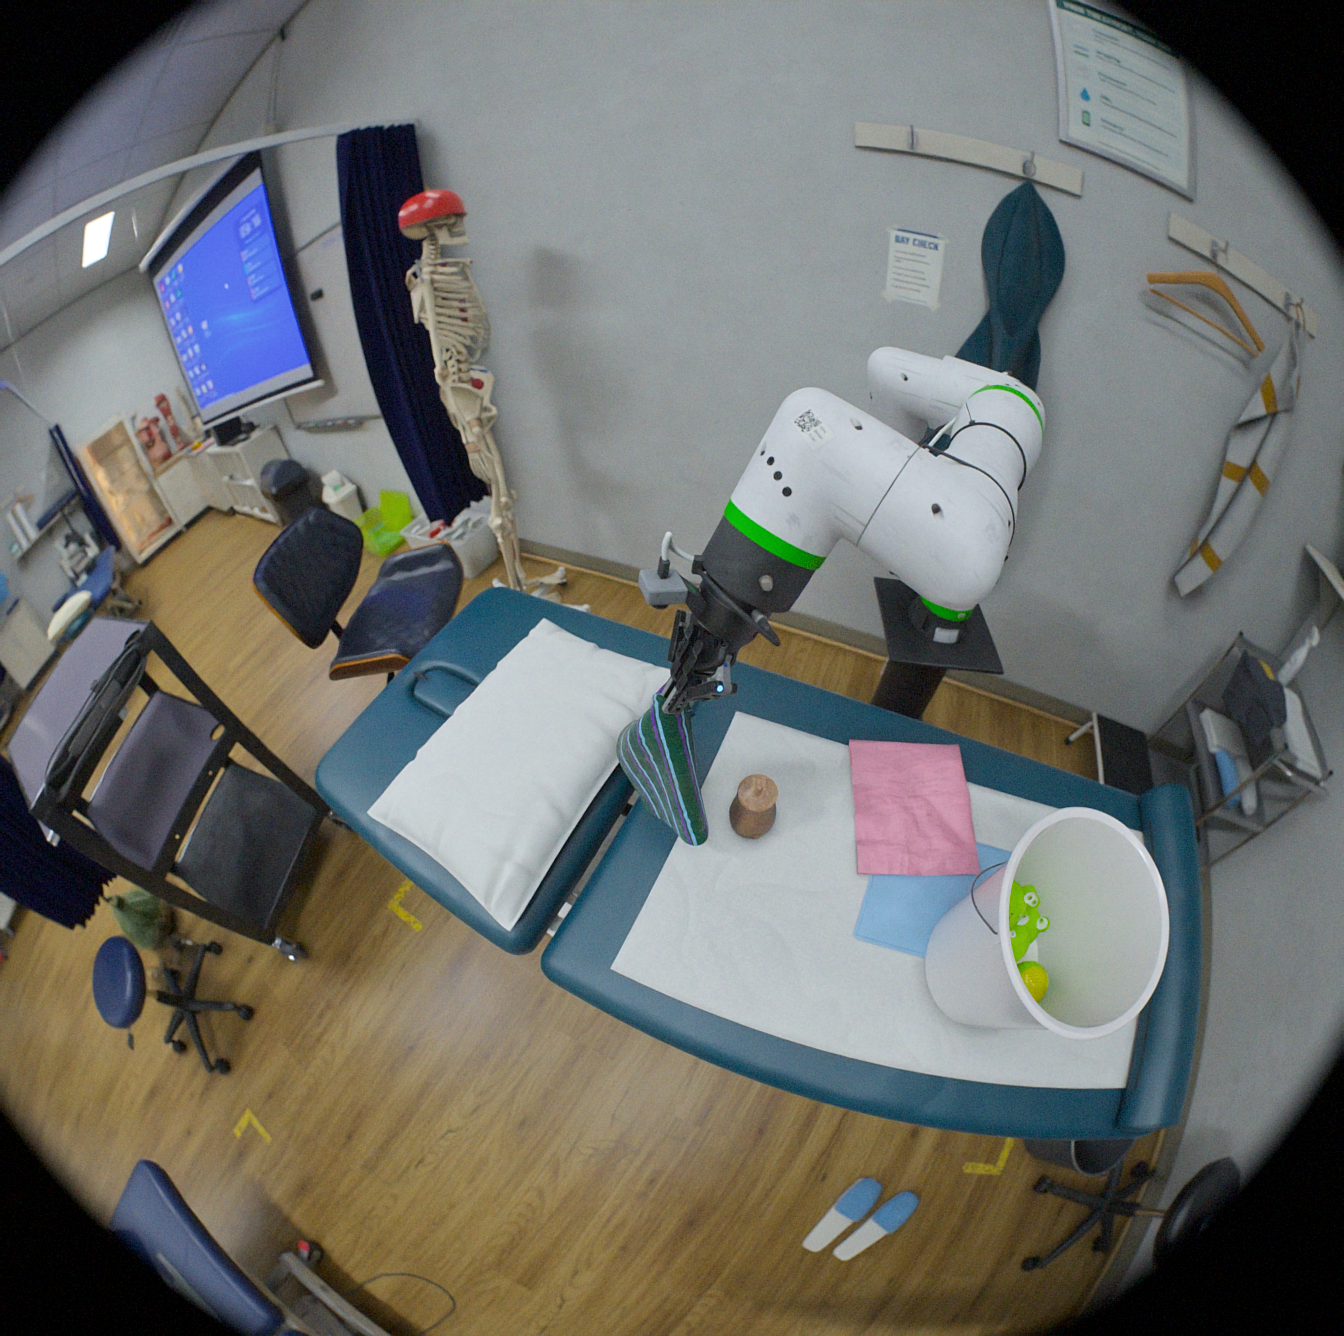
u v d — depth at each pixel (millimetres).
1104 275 569
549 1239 562
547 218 1165
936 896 590
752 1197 649
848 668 1837
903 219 779
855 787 735
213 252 1417
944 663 925
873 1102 402
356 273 1175
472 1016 1045
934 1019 463
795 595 416
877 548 343
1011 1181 479
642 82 701
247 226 1313
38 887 486
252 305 1739
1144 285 507
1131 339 632
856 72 495
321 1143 667
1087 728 1344
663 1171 728
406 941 1196
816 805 727
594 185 1027
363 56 616
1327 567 376
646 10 478
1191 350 518
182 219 1153
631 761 648
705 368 1387
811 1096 434
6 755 1611
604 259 1225
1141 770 1103
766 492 364
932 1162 617
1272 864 512
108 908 1042
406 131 881
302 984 1047
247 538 3350
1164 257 410
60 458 2178
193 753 914
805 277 1031
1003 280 724
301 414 2636
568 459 1938
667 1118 841
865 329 1063
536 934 638
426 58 663
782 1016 510
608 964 584
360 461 2706
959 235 734
